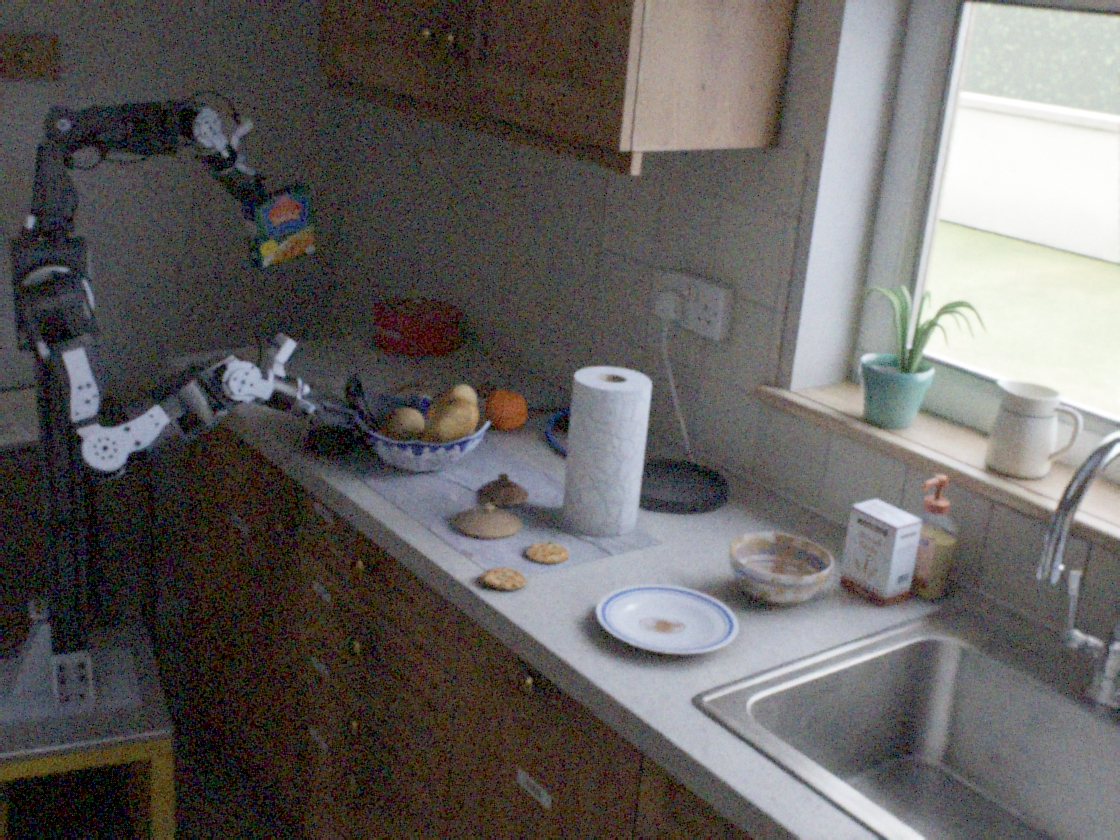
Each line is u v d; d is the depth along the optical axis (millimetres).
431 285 2963
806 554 1831
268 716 2496
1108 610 1703
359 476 2083
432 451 2054
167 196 3017
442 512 1976
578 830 1700
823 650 1659
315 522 2220
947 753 1740
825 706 1632
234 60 3010
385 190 3071
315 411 1954
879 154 2064
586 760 1664
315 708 2316
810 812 1345
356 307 3265
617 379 1934
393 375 2578
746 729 1477
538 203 2581
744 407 2194
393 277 3096
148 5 2861
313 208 3242
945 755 1743
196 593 2718
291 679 2379
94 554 3077
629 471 1913
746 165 2115
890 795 1677
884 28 1982
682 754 1435
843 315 2134
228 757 2881
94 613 3125
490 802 1875
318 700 2296
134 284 3036
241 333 3233
